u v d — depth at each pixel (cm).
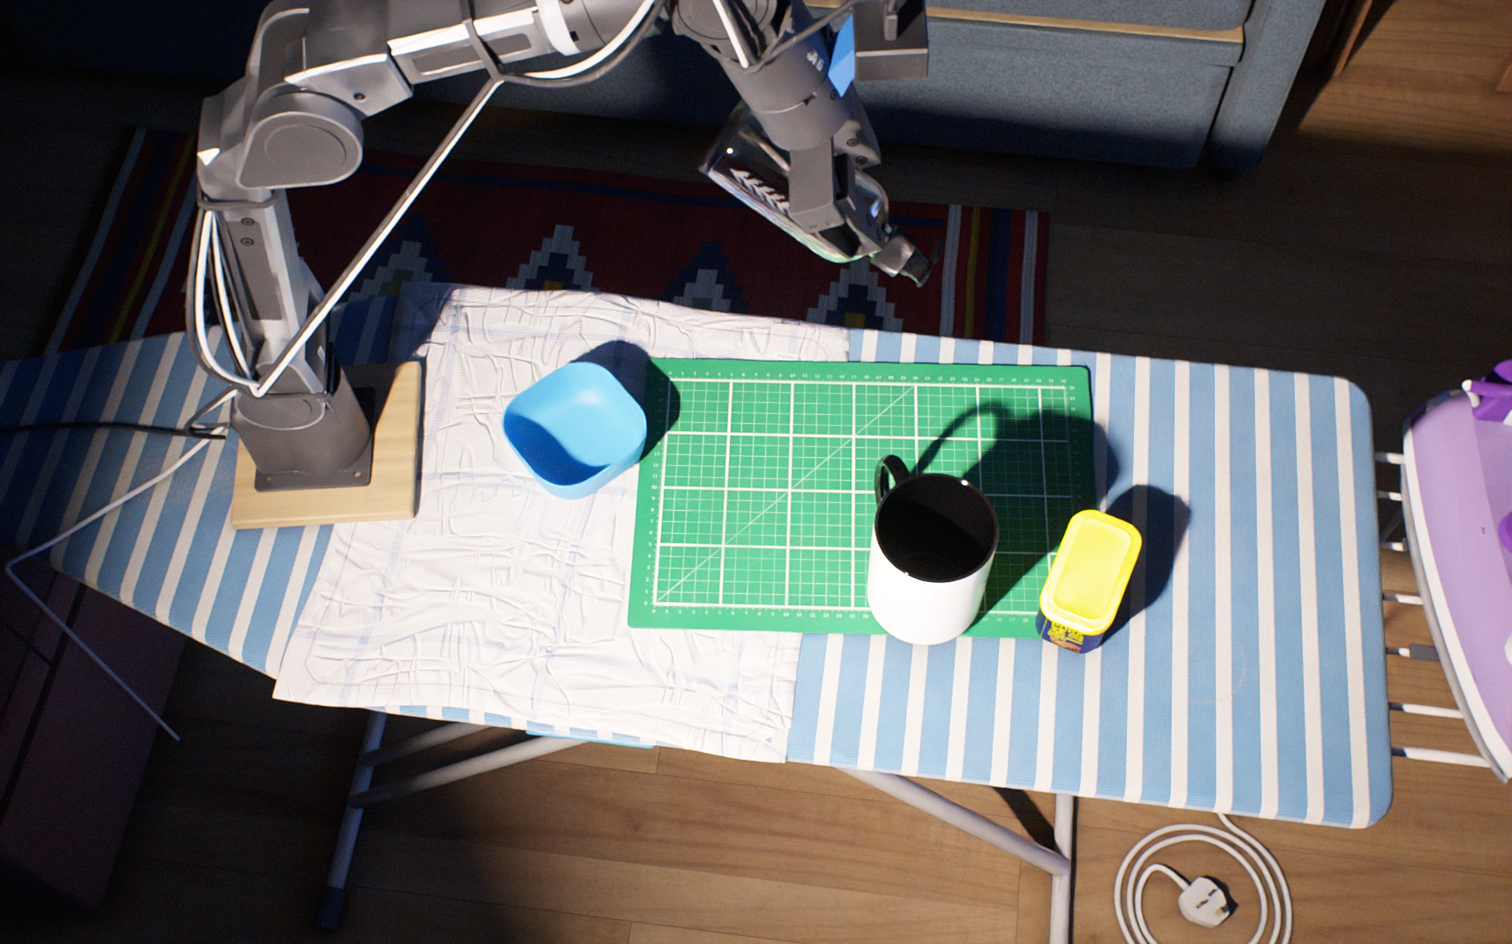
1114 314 240.5
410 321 133.4
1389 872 200.5
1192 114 234.9
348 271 100.6
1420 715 210.2
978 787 206.4
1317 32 255.1
